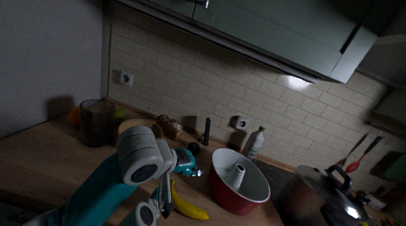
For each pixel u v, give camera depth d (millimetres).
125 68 800
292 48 422
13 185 336
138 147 163
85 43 639
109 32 746
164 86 821
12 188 330
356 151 876
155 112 887
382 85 727
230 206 471
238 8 396
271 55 462
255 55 491
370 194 902
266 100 803
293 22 404
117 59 785
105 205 174
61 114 621
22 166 379
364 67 635
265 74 752
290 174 876
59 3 488
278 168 889
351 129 827
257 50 472
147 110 886
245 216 494
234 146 927
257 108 825
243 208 458
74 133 547
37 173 377
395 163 815
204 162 681
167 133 745
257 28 410
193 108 857
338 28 401
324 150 891
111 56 782
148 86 828
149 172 173
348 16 389
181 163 247
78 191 186
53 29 493
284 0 387
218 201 501
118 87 846
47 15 463
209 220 434
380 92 740
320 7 387
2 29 372
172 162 207
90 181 181
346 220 440
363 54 413
